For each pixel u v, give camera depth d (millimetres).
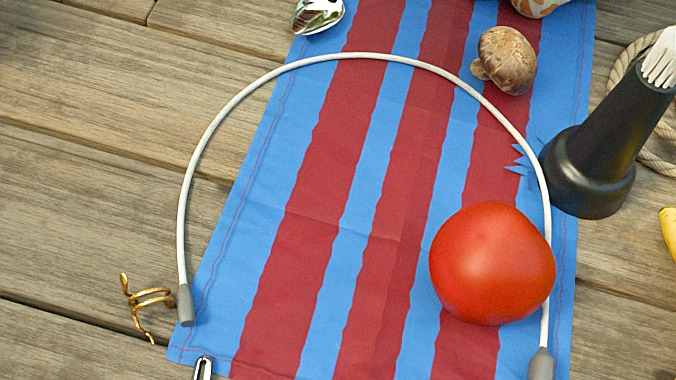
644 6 526
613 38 505
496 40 440
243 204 397
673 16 523
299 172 413
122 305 359
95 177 397
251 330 359
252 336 357
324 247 389
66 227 378
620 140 373
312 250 387
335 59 462
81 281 363
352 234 395
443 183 420
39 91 423
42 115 415
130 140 412
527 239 342
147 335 351
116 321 355
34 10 457
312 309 369
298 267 380
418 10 495
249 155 415
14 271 362
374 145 429
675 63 330
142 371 343
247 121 429
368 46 472
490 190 421
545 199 411
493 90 464
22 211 381
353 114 440
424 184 417
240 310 364
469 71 470
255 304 367
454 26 489
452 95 457
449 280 344
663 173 438
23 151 400
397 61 465
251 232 388
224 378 345
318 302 371
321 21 473
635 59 495
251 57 456
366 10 490
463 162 430
